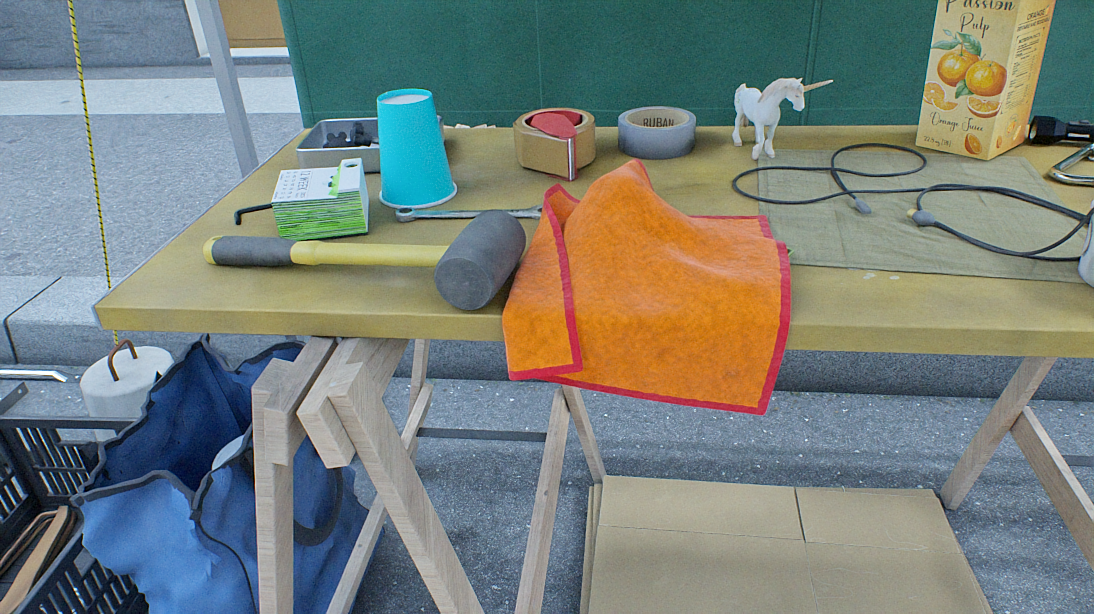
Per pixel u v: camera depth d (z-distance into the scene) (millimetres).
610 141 1017
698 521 1343
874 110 1201
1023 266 684
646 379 660
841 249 725
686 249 694
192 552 968
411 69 1248
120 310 696
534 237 753
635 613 1189
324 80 1276
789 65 1179
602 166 940
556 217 756
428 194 852
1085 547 1079
